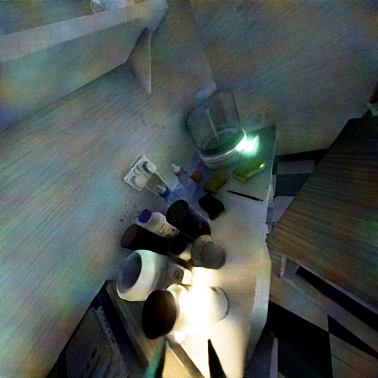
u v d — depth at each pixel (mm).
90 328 318
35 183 308
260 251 294
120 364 272
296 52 724
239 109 1099
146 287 287
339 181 271
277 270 569
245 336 229
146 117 539
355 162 276
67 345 332
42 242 321
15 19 275
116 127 447
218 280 305
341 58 681
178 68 677
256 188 399
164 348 101
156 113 578
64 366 312
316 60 720
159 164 605
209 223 418
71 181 359
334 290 552
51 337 342
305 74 780
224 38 790
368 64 664
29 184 300
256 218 344
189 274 334
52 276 338
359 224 219
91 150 393
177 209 331
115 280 448
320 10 595
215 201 428
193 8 740
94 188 403
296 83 828
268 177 399
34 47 182
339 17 591
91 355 268
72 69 275
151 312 141
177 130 693
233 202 415
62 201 347
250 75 885
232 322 249
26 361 309
